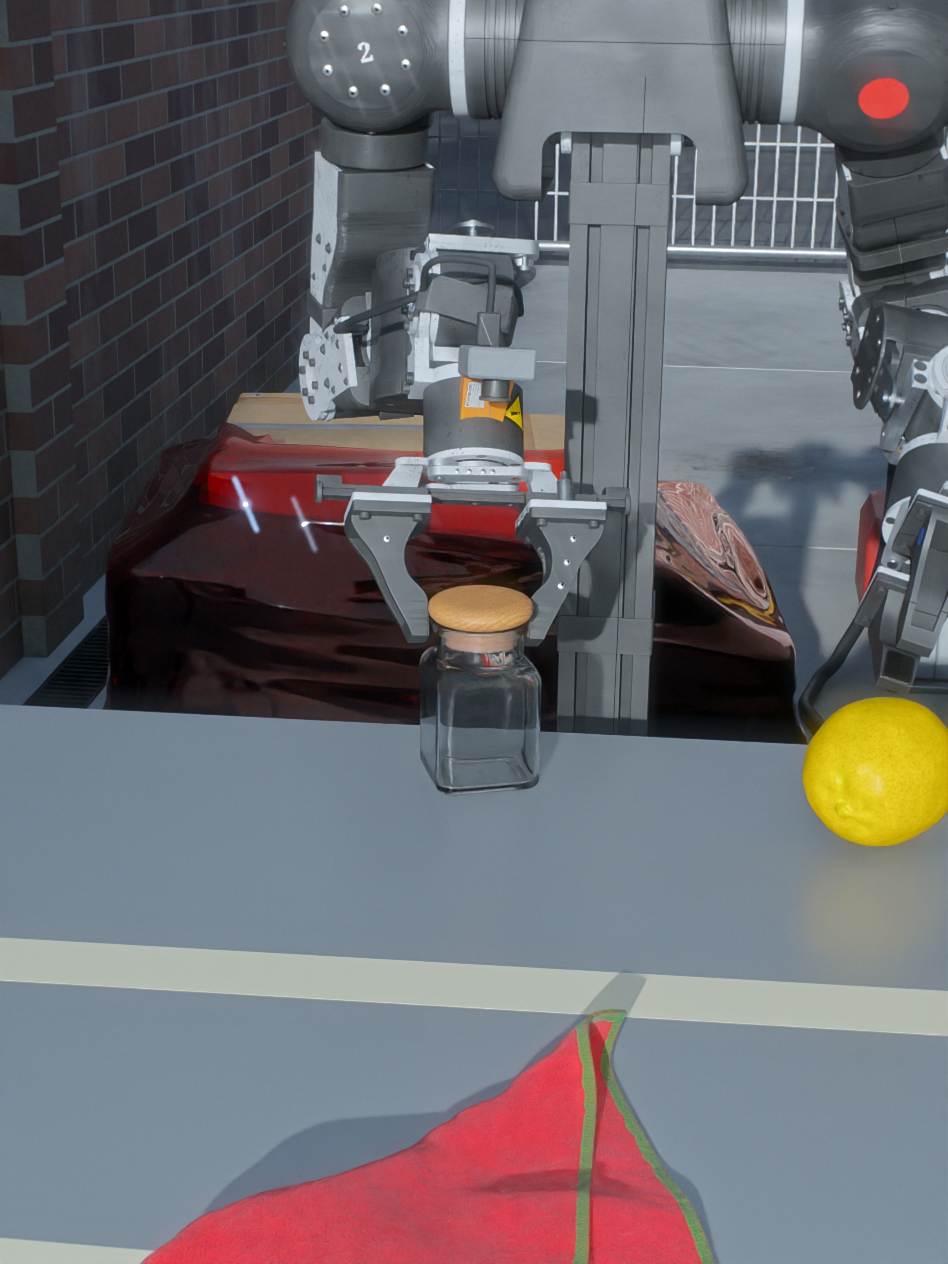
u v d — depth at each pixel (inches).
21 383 135.84
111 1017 34.33
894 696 136.67
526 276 46.50
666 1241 28.30
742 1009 34.76
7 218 132.24
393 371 47.24
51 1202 29.35
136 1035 33.78
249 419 107.60
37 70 134.03
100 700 134.65
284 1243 26.50
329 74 47.92
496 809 42.56
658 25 46.44
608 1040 32.86
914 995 35.27
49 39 136.08
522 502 44.27
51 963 36.07
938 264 53.65
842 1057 33.32
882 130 47.73
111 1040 33.62
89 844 40.77
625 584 52.55
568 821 42.02
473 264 44.47
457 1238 27.60
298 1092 32.18
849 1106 31.94
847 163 50.11
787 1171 30.25
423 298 43.75
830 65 46.55
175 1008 34.63
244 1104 31.83
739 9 46.70
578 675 53.52
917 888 39.23
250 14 199.98
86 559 155.85
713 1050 33.49
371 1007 34.72
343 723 47.07
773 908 38.37
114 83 156.86
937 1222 29.09
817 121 47.92
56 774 44.10
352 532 43.63
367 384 49.76
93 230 153.47
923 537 42.46
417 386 44.40
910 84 46.63
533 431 105.08
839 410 217.90
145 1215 29.08
